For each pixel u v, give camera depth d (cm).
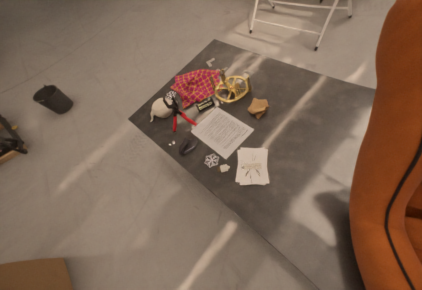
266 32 273.0
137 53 331.4
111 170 227.3
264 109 112.1
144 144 233.4
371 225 62.9
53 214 218.4
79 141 264.1
